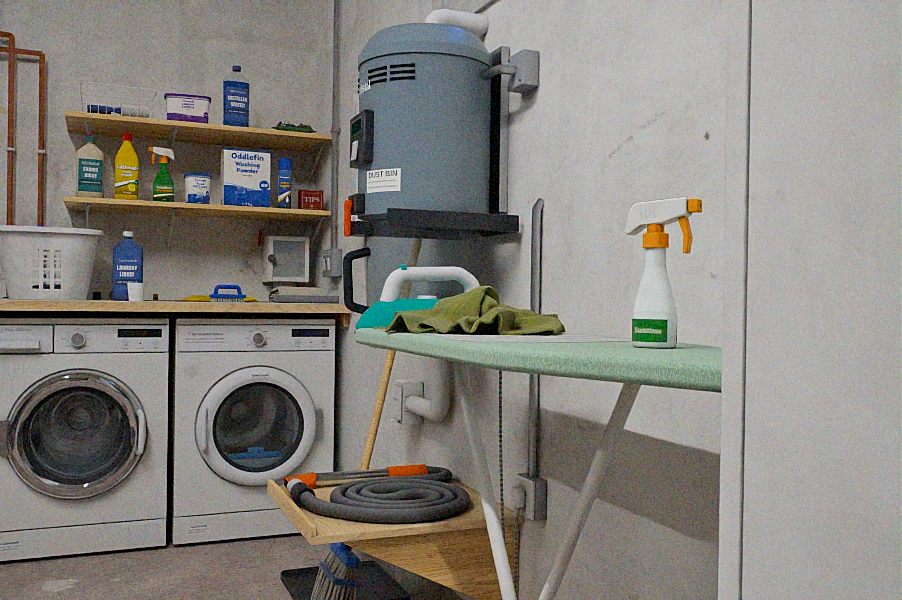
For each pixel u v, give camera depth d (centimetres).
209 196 340.5
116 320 298.3
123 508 300.1
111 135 349.7
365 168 194.3
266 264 364.8
